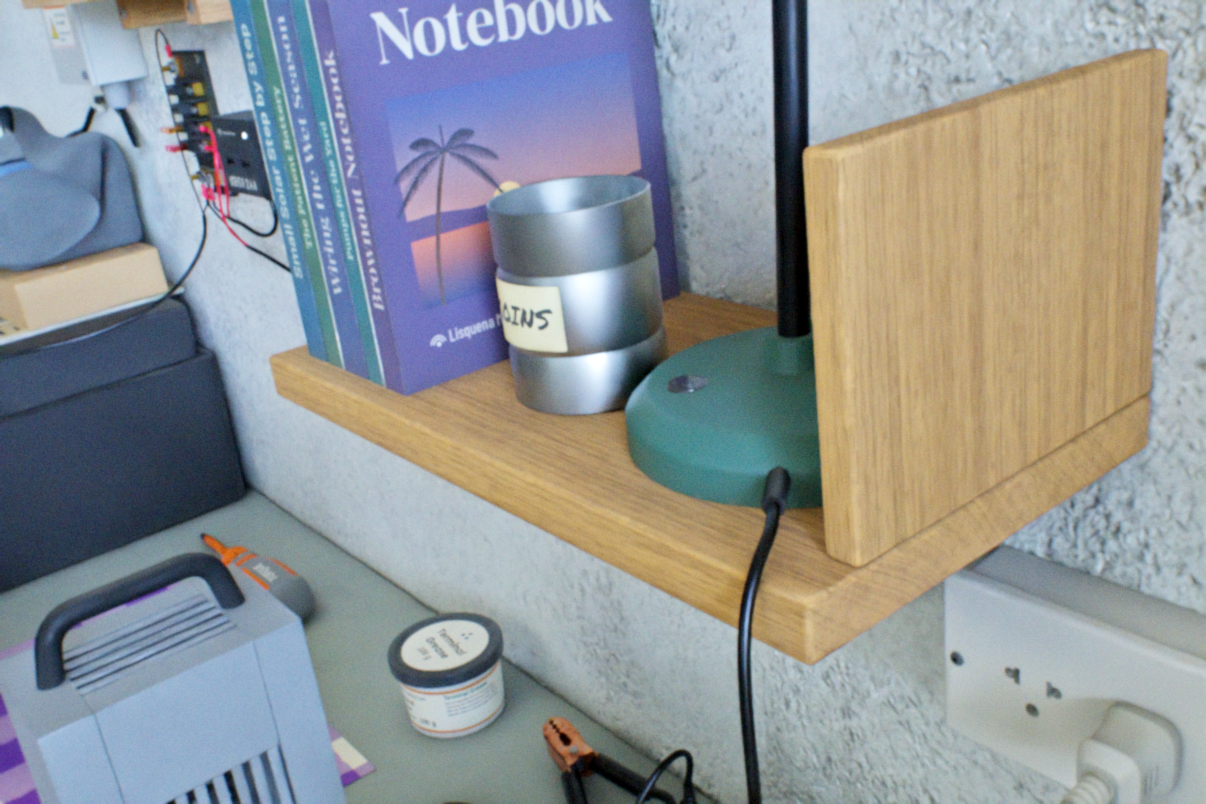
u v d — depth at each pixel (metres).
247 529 1.097
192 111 0.949
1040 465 0.356
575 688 0.787
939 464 0.322
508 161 0.480
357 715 0.807
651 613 0.683
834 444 0.301
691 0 0.500
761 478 0.346
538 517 0.394
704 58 0.505
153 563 1.056
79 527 1.063
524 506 0.399
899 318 0.297
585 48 0.491
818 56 0.457
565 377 0.427
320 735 0.530
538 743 0.755
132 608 0.537
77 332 1.045
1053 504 0.366
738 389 0.377
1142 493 0.408
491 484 0.412
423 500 0.881
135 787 0.480
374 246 0.452
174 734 0.486
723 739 0.666
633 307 0.424
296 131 0.473
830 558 0.318
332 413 0.506
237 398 1.144
